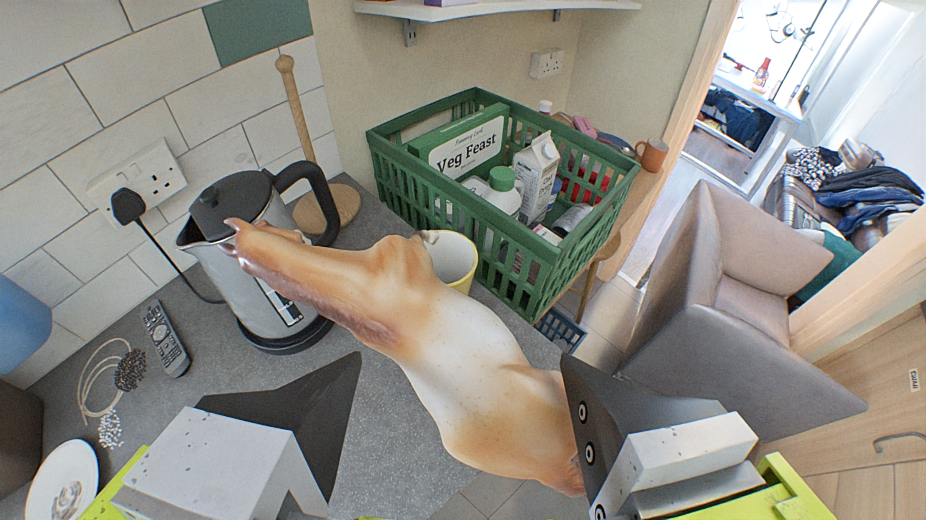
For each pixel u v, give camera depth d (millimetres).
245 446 62
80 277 354
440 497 322
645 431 68
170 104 358
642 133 1073
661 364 857
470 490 1027
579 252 616
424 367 125
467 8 404
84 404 326
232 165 500
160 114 354
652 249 1777
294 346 419
